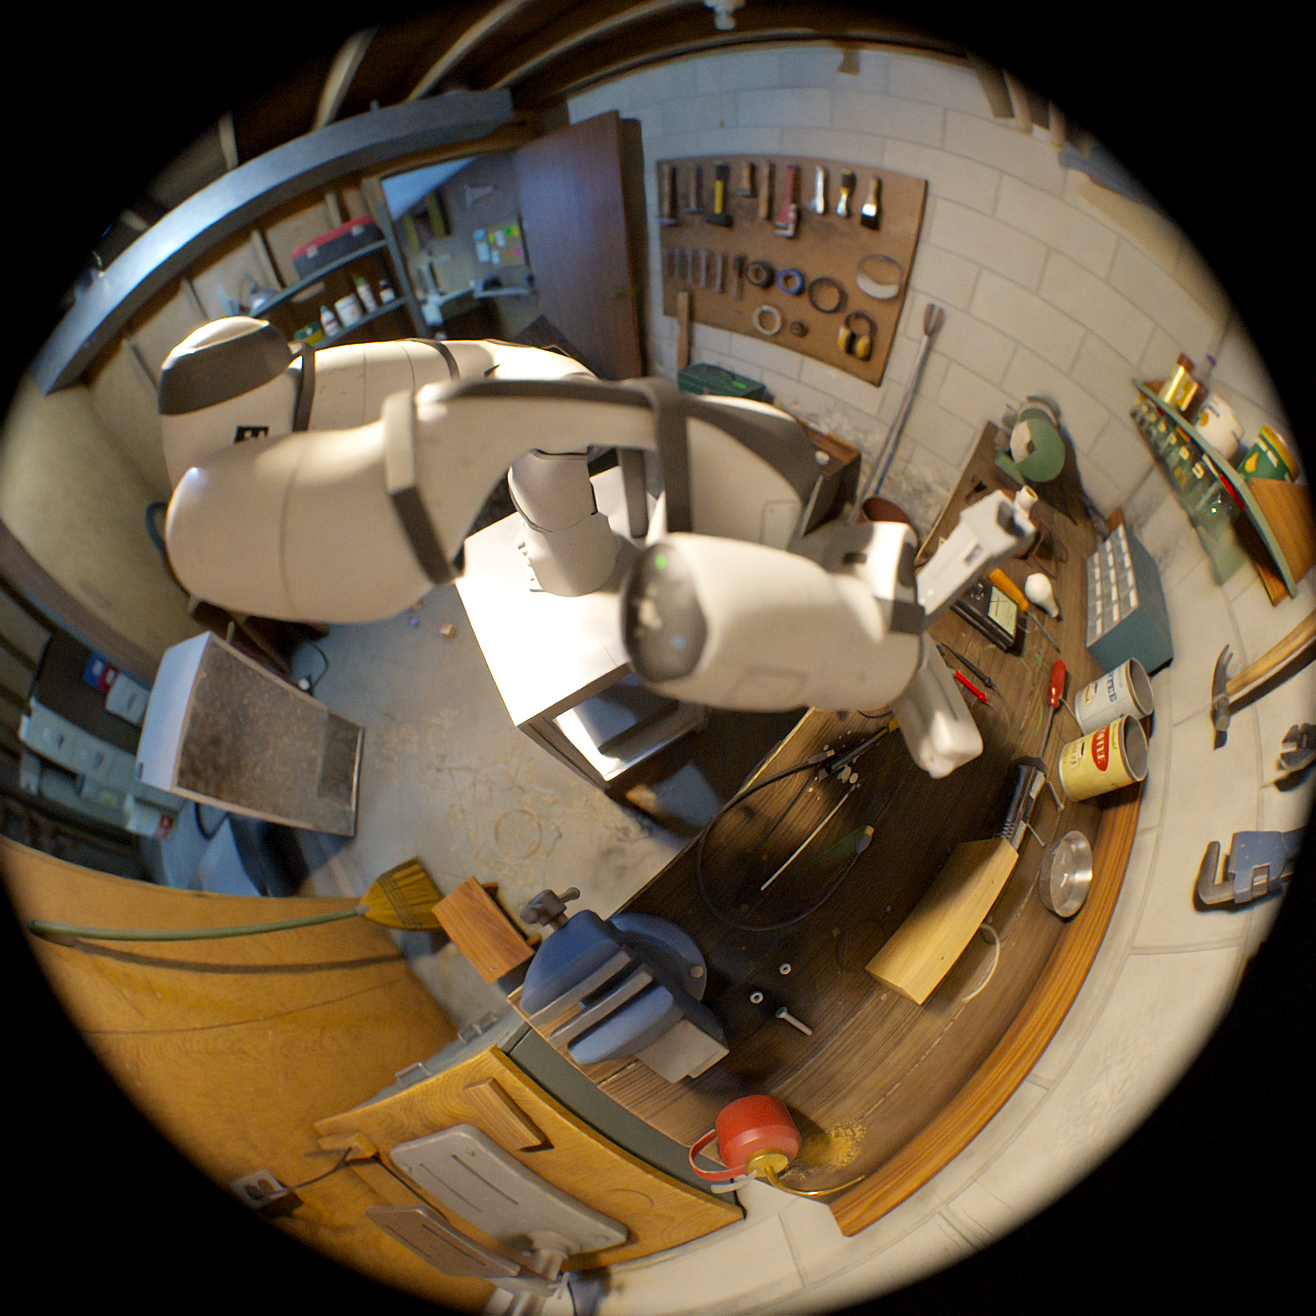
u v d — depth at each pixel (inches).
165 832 38.60
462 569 8.68
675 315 60.50
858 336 40.54
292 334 38.16
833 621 6.78
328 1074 12.07
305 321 38.35
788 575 6.62
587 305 65.47
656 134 25.02
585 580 24.44
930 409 41.22
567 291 64.87
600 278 56.93
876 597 7.71
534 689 22.28
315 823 38.36
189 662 23.58
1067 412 23.12
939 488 49.14
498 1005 35.44
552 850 46.16
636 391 6.67
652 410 6.95
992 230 13.12
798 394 57.90
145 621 22.76
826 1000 11.36
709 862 15.02
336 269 29.88
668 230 43.70
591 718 44.22
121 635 17.12
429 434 5.50
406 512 5.49
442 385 5.48
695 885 14.59
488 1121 9.26
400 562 6.15
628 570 7.72
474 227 66.24
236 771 26.91
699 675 6.42
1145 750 8.95
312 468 4.77
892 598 7.33
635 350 68.90
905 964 9.87
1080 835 11.06
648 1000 8.25
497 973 32.73
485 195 52.48
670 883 14.70
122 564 18.67
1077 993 5.41
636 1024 7.75
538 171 36.22
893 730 16.79
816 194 23.77
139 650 20.45
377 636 63.78
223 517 3.95
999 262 16.21
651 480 77.92
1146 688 10.75
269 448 4.41
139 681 32.54
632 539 10.93
